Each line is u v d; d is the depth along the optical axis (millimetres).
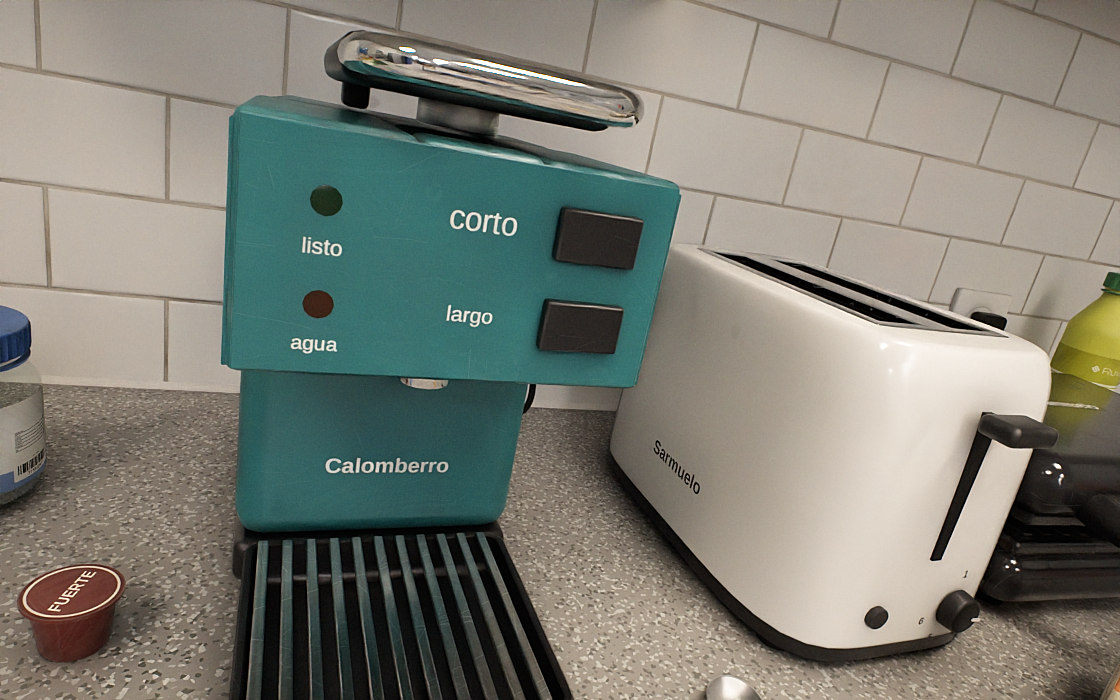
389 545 371
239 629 291
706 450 439
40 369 529
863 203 706
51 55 464
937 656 419
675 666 368
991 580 463
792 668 384
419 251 220
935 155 712
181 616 337
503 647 306
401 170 210
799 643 381
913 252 749
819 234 703
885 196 711
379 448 355
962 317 445
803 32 620
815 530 366
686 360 466
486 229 225
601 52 572
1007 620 471
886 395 341
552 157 243
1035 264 812
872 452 347
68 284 514
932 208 736
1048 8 691
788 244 696
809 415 366
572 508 502
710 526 430
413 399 352
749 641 399
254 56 499
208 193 521
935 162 716
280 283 209
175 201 516
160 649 316
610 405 698
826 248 712
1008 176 752
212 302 549
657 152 618
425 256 221
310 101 317
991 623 463
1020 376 365
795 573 376
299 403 333
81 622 294
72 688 289
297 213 204
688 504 453
